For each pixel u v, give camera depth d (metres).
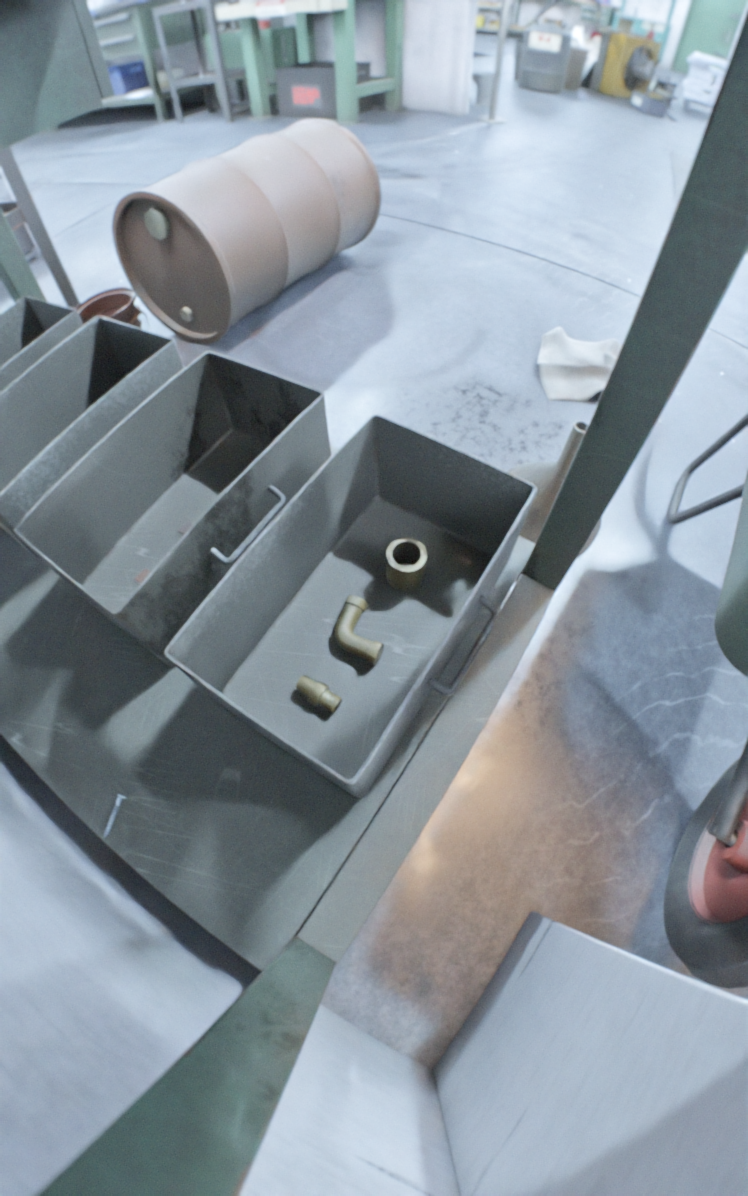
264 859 0.468
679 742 0.670
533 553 0.567
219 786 0.500
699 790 0.637
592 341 1.086
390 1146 0.291
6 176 0.687
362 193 1.019
